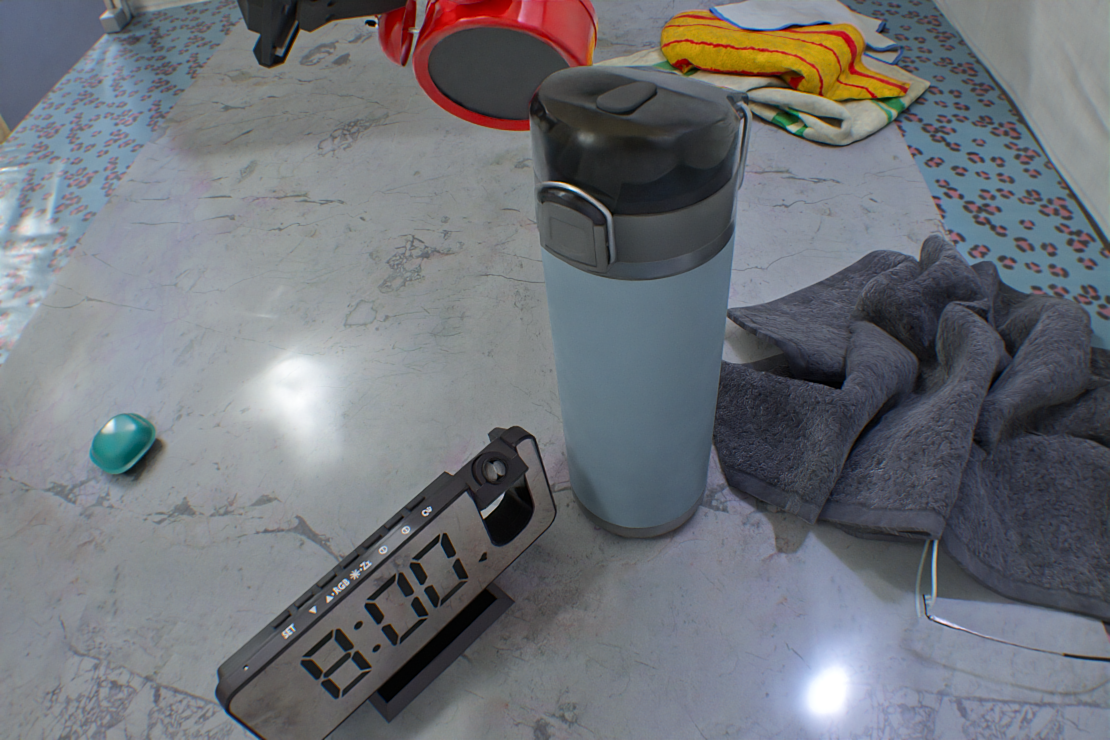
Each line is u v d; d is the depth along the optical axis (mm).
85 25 2406
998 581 381
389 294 585
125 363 562
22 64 2112
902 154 654
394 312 571
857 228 591
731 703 366
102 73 944
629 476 378
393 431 498
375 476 476
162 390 540
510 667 389
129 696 387
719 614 398
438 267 600
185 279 623
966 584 392
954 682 358
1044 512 402
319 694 336
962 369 404
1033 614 375
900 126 685
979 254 563
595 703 373
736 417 462
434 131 735
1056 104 621
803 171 645
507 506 415
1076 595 374
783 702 363
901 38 803
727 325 534
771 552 419
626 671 383
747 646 385
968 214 595
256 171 722
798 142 675
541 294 570
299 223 657
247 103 820
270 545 448
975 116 691
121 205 712
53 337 592
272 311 585
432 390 518
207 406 526
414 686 381
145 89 887
